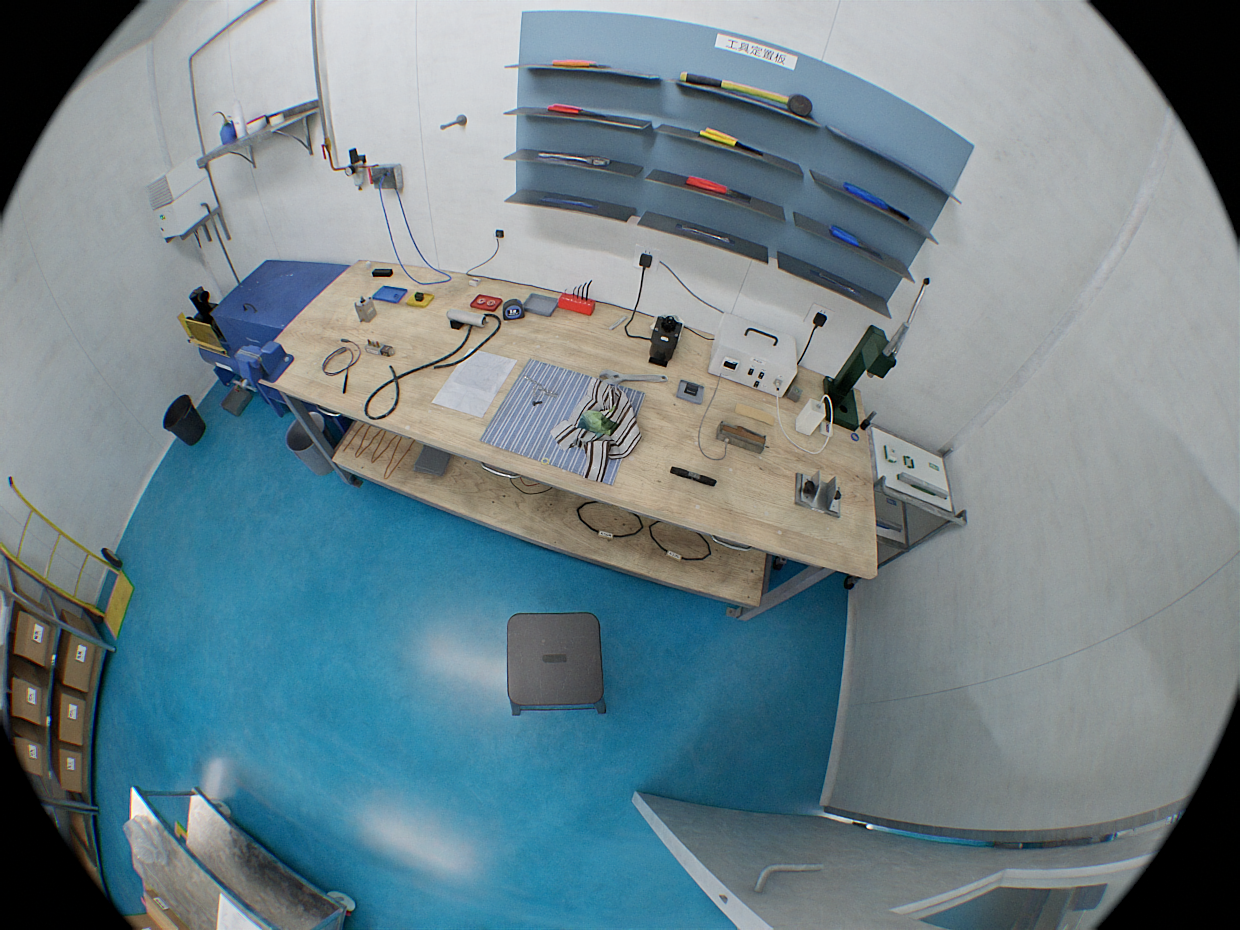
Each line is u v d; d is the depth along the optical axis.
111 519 1.216
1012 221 0.631
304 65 0.656
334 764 1.149
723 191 0.889
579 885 1.051
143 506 1.464
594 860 1.124
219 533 1.546
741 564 1.626
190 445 1.760
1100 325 0.566
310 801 1.018
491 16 0.605
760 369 1.190
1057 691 0.523
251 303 1.283
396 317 1.263
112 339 1.010
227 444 1.826
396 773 1.200
